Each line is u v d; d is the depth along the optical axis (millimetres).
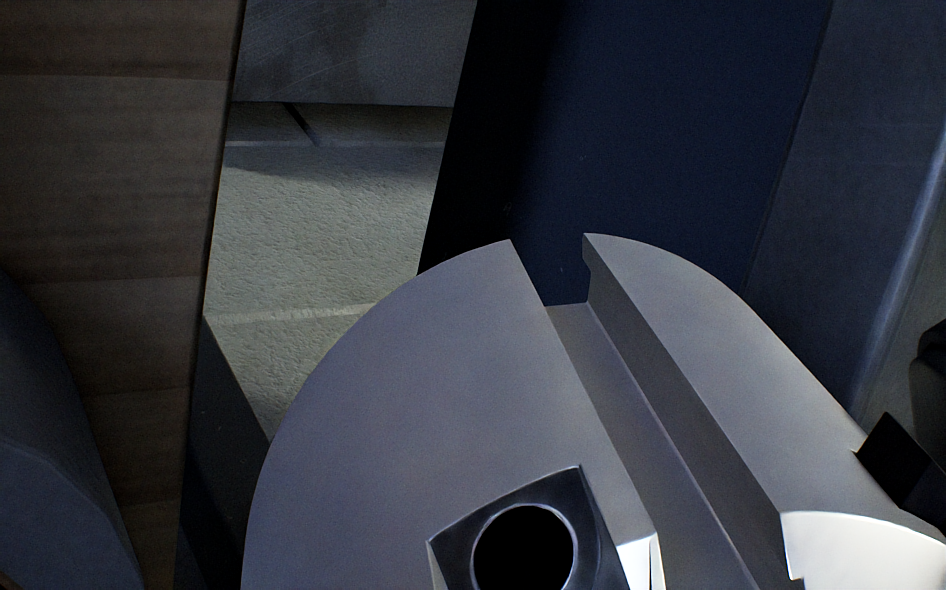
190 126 186
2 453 137
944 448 83
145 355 201
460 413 79
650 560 59
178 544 496
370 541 72
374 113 992
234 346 638
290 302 695
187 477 460
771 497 61
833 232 153
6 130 166
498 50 321
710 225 253
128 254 190
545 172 305
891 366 151
